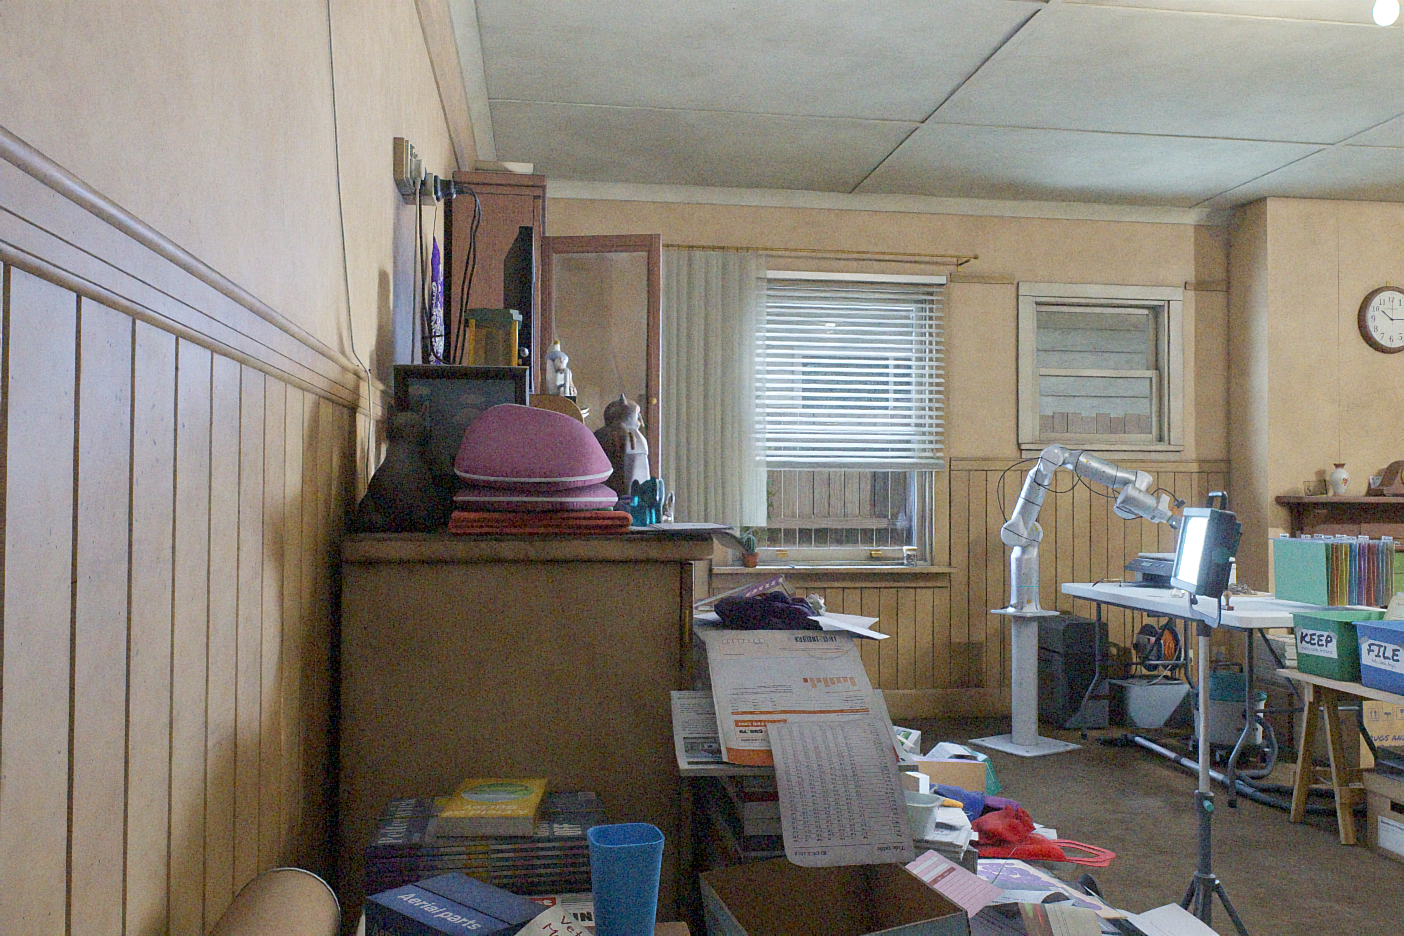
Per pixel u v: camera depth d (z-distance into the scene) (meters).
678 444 5.722
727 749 1.386
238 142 1.139
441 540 1.576
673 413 5.731
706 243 5.917
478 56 4.095
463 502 1.646
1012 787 4.604
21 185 0.628
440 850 1.292
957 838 1.818
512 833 1.315
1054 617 5.956
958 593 6.061
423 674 1.588
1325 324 6.026
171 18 0.932
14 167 0.620
